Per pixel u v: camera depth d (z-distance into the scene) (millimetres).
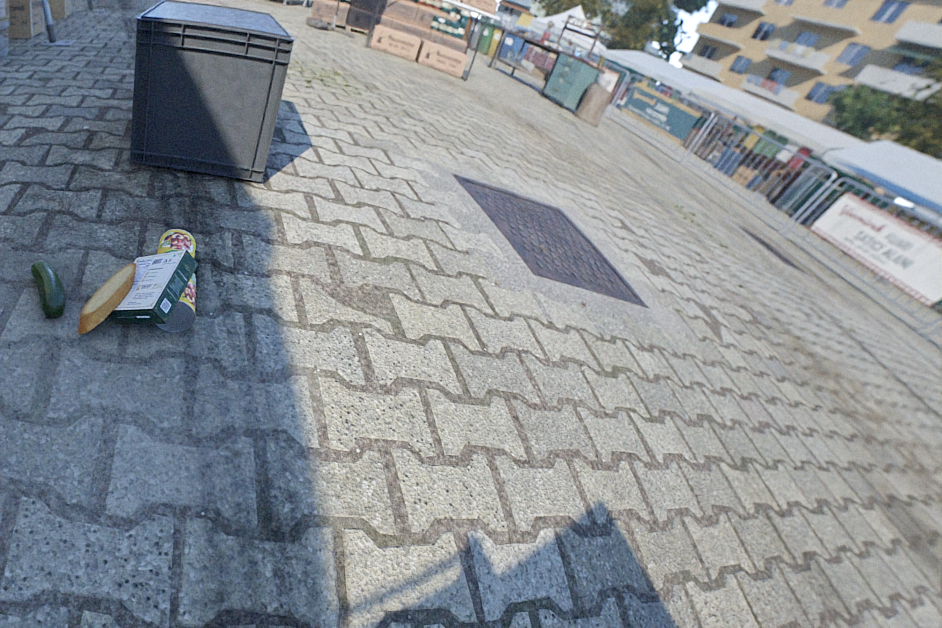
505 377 755
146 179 1198
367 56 3377
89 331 796
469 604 466
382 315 865
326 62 2787
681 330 932
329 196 1213
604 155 2665
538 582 471
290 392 719
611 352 825
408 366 768
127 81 1908
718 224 2135
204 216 1079
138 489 597
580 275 1079
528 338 841
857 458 525
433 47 3553
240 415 686
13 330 791
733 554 427
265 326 822
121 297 762
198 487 601
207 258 962
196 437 659
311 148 1468
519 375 760
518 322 878
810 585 343
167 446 645
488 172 1584
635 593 427
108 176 1203
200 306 852
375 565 518
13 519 560
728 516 483
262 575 516
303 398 711
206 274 920
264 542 547
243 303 863
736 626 342
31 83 1864
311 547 540
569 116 3910
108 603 492
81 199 1109
